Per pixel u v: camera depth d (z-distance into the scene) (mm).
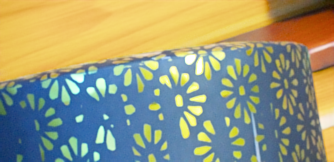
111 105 79
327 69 351
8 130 83
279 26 369
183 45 372
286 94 91
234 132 83
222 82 83
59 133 80
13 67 353
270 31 367
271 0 370
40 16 339
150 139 79
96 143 79
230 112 83
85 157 79
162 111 80
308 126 95
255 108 85
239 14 370
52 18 342
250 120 85
